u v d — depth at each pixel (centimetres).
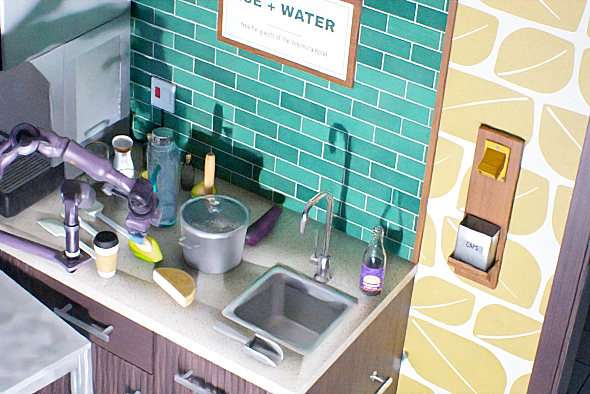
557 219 278.4
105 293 285.4
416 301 313.5
